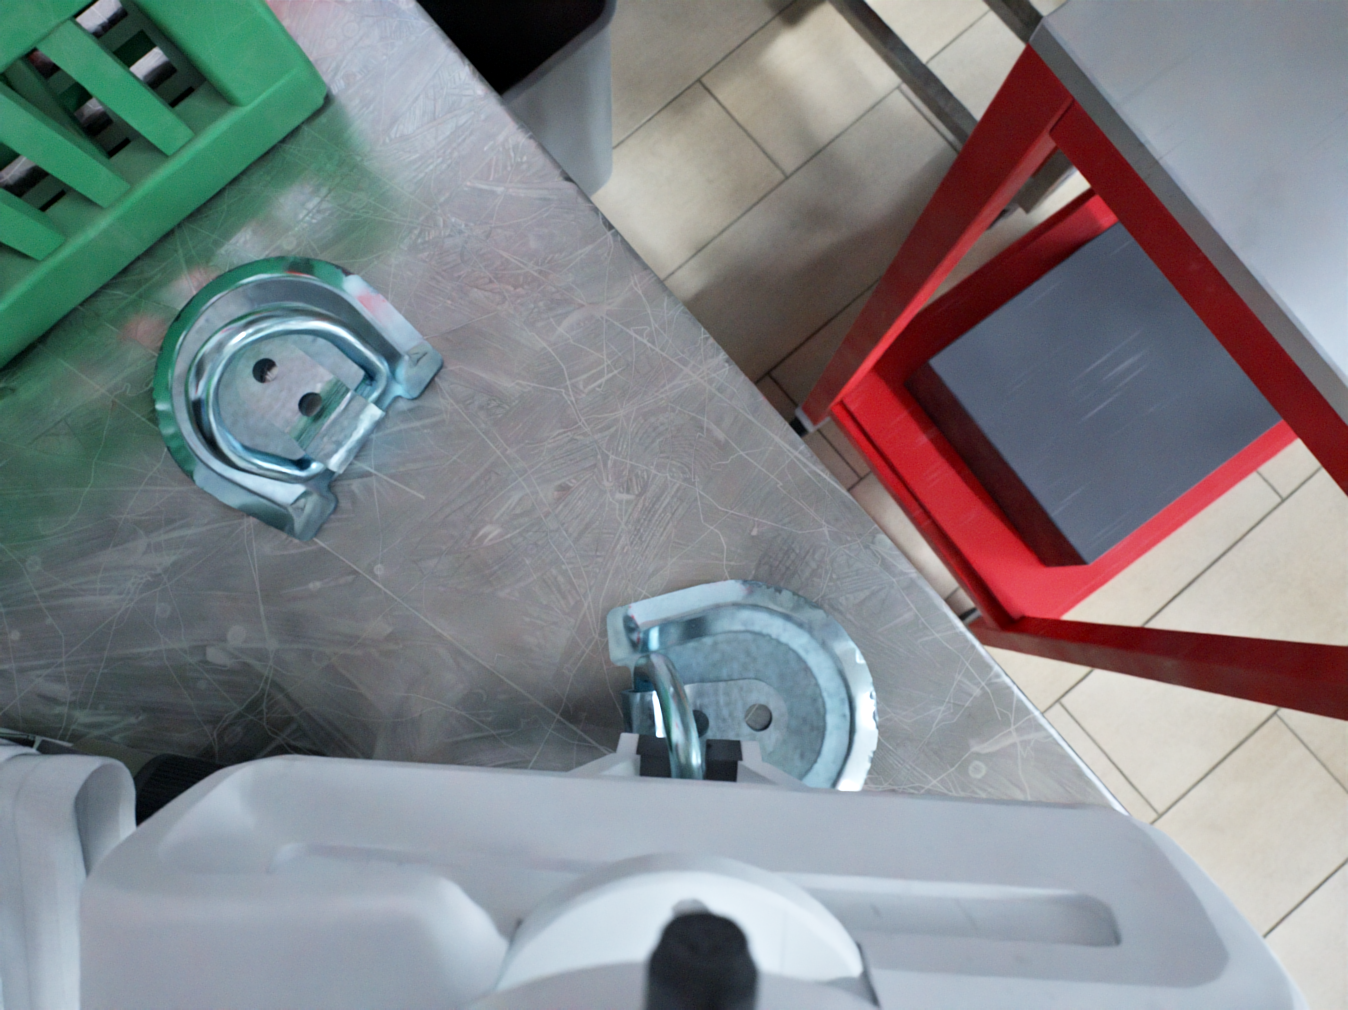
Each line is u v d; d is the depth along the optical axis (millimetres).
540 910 125
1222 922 139
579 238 290
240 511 283
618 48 1230
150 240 289
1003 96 385
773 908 120
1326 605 1136
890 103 1215
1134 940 133
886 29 1064
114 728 277
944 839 162
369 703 277
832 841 159
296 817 157
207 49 247
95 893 120
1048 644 824
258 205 294
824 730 270
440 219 292
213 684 278
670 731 207
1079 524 834
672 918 73
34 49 293
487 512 282
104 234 273
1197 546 1147
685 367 285
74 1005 183
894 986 119
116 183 265
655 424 284
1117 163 353
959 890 147
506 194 292
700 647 274
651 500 281
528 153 294
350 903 115
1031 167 432
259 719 277
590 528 281
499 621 278
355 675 277
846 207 1201
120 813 188
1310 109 332
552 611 278
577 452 283
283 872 144
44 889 173
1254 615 1137
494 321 288
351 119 296
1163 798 1116
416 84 297
